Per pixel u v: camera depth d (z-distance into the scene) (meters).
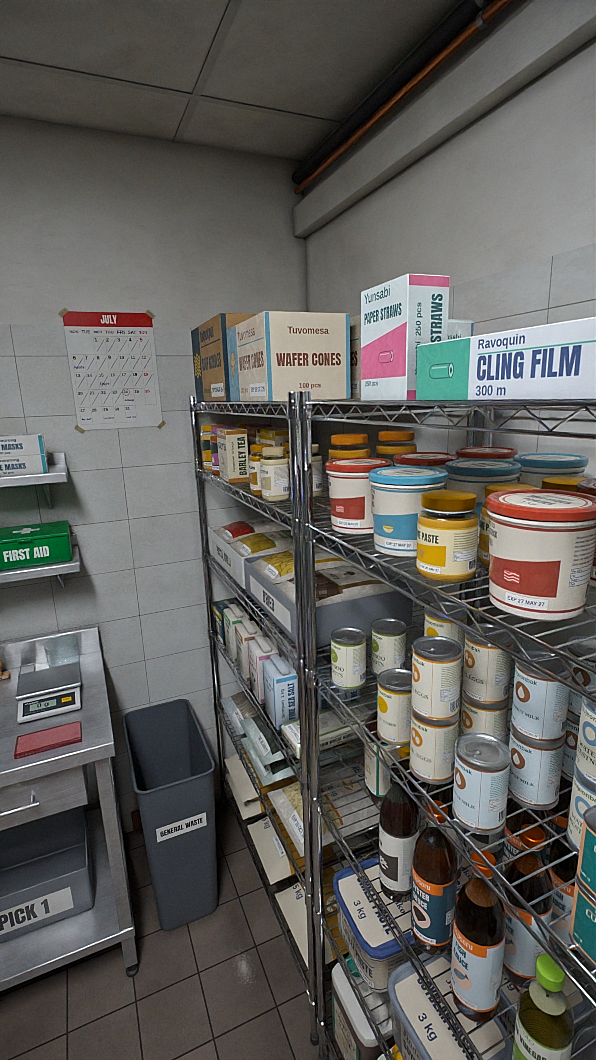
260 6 1.180
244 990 1.658
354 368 1.327
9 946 1.620
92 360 1.826
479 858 0.760
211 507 2.116
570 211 1.001
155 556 2.067
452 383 0.635
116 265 1.796
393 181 1.486
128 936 1.663
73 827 1.956
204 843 1.813
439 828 0.773
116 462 1.933
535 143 1.052
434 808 0.854
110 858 1.584
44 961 1.573
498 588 0.624
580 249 0.992
